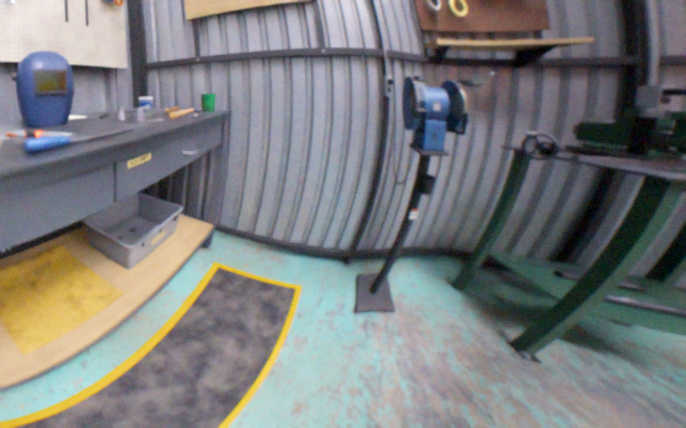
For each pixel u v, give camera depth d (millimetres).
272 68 1004
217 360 418
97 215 1186
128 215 1349
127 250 887
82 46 1357
